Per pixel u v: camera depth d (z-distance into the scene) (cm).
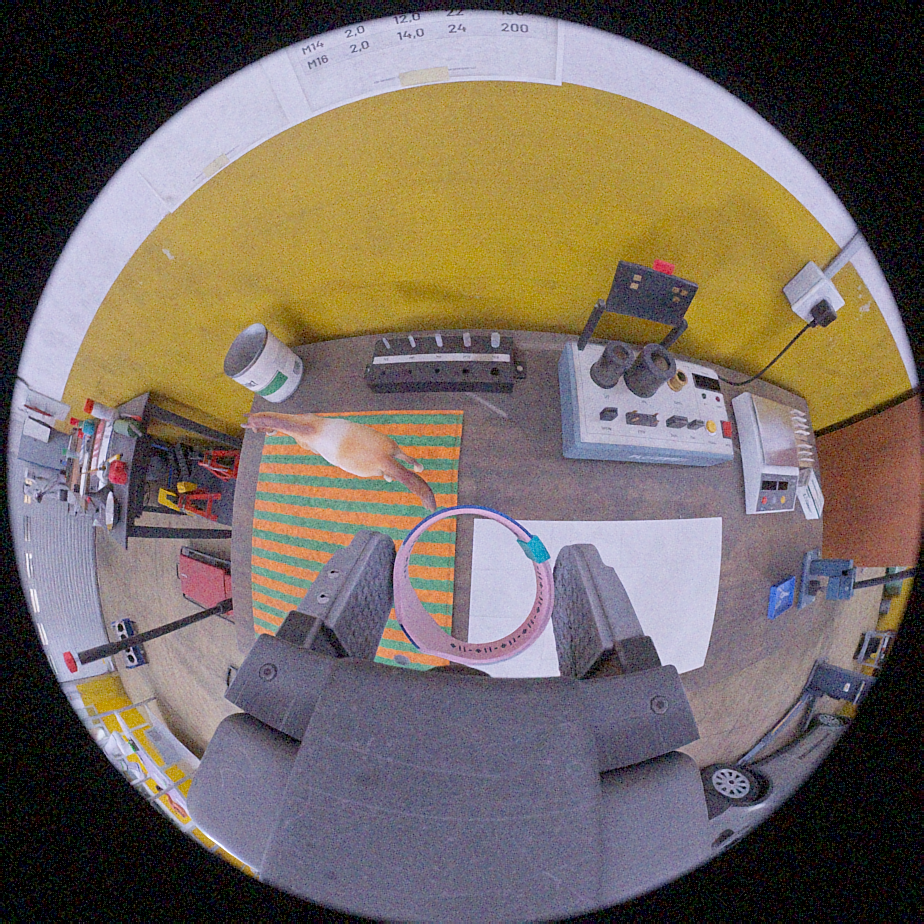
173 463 113.2
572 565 8.5
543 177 15.8
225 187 10.5
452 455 36.4
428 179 16.9
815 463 30.0
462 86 6.4
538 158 13.7
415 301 36.6
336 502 36.5
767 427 28.2
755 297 19.8
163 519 136.0
